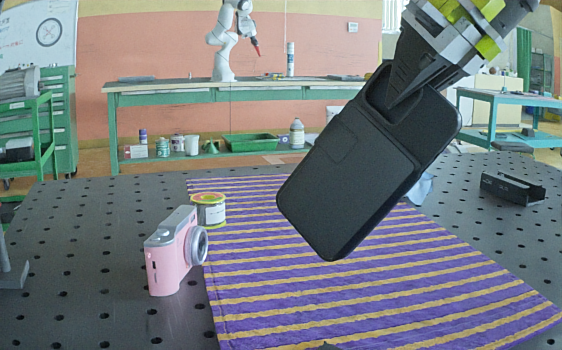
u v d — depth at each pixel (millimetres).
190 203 755
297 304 457
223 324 418
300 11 5203
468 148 5195
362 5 5433
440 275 516
